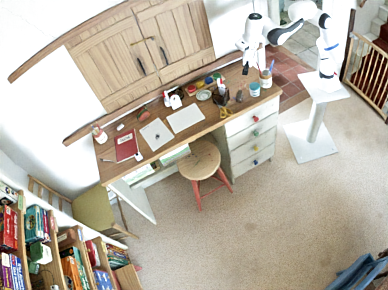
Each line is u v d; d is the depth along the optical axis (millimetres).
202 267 1656
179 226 1915
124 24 1073
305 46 2979
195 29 1280
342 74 2316
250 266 1570
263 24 981
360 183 1671
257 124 1504
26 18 802
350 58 2057
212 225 1854
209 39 1369
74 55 1061
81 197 1790
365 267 855
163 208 2051
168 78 1458
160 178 2216
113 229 2024
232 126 1402
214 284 1548
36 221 931
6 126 1132
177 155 1473
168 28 1208
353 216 1531
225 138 1493
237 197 1950
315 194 1764
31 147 1341
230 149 1572
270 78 1327
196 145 1628
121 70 1273
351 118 2086
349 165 1807
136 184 1726
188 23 1233
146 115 1423
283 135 2197
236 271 1574
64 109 1293
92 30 1022
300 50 2941
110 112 1443
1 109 1042
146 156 1289
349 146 1915
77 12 935
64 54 1061
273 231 1690
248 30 981
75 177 1736
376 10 1785
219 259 1666
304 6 944
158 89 1462
